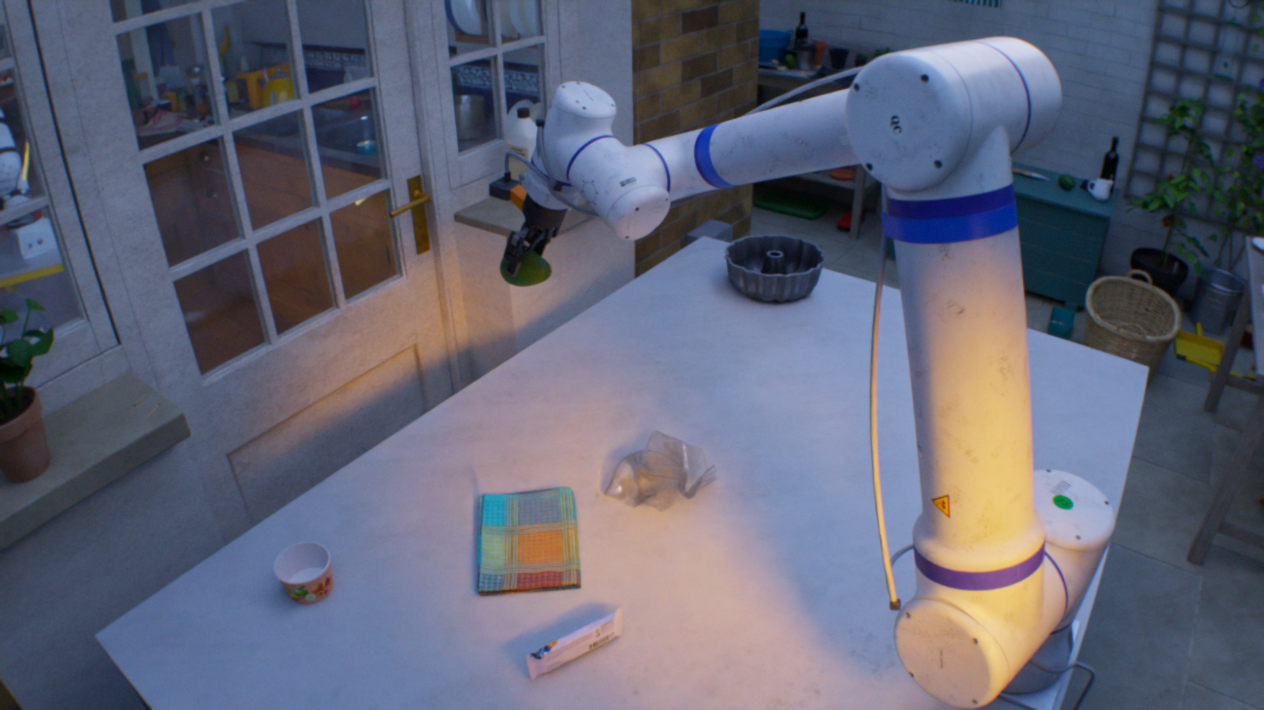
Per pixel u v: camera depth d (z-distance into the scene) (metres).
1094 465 1.508
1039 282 3.722
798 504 1.455
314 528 1.418
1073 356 1.856
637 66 2.274
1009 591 0.857
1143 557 2.320
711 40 2.546
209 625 1.217
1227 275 3.521
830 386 1.772
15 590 1.231
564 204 1.337
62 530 1.292
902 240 0.801
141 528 1.438
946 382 0.813
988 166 0.733
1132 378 1.768
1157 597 2.174
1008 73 0.746
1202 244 3.627
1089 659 2.015
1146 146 3.590
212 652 1.170
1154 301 3.321
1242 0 3.004
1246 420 2.896
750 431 1.642
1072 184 3.571
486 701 1.114
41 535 1.257
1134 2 3.334
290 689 1.120
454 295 2.259
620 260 2.530
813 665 1.155
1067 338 3.453
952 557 0.869
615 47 2.277
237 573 1.318
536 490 1.473
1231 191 3.354
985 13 3.823
